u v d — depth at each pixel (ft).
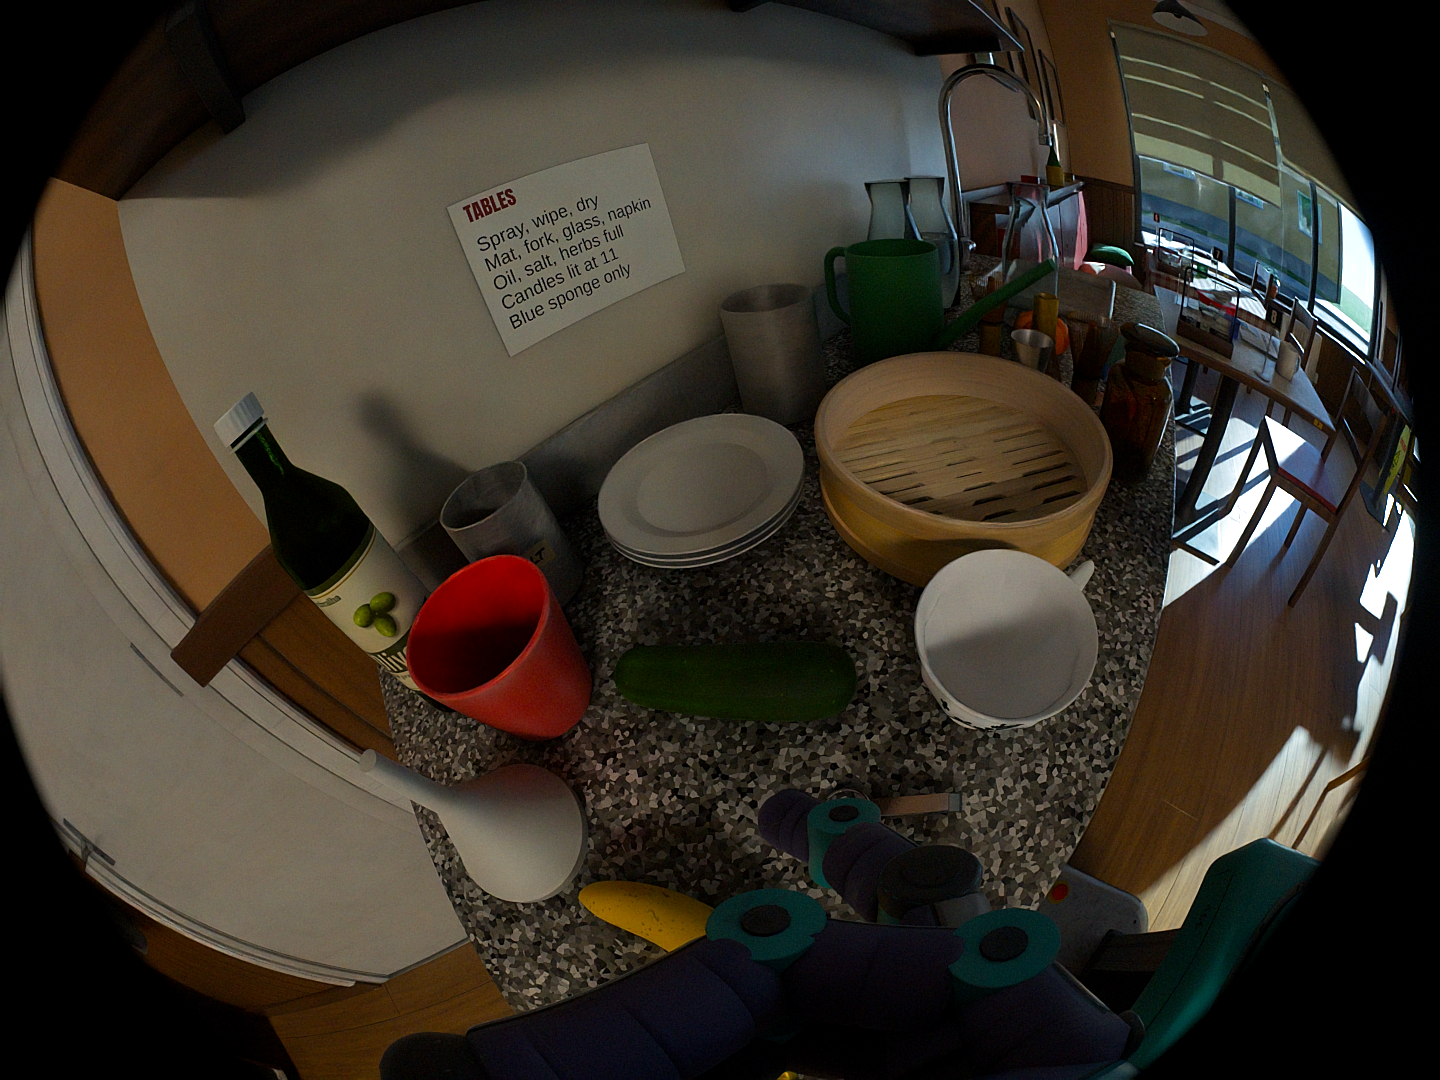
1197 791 1.433
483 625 0.965
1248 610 2.118
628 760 0.817
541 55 0.835
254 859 0.964
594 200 1.167
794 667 0.733
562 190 1.093
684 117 1.207
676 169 1.287
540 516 1.077
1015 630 0.703
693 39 1.059
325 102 0.541
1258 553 2.386
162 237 0.371
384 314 0.934
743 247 1.595
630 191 1.223
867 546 1.023
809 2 1.122
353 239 0.793
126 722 0.498
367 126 0.662
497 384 1.225
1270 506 2.578
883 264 1.351
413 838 1.680
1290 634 1.494
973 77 2.432
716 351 1.668
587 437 1.456
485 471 1.148
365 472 1.045
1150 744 2.047
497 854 0.569
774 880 0.573
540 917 0.567
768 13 1.138
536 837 0.622
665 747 0.824
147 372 0.515
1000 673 0.693
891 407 1.406
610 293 1.336
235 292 0.617
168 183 0.305
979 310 1.241
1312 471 1.312
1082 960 0.809
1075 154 5.987
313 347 0.832
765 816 0.281
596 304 1.321
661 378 1.557
